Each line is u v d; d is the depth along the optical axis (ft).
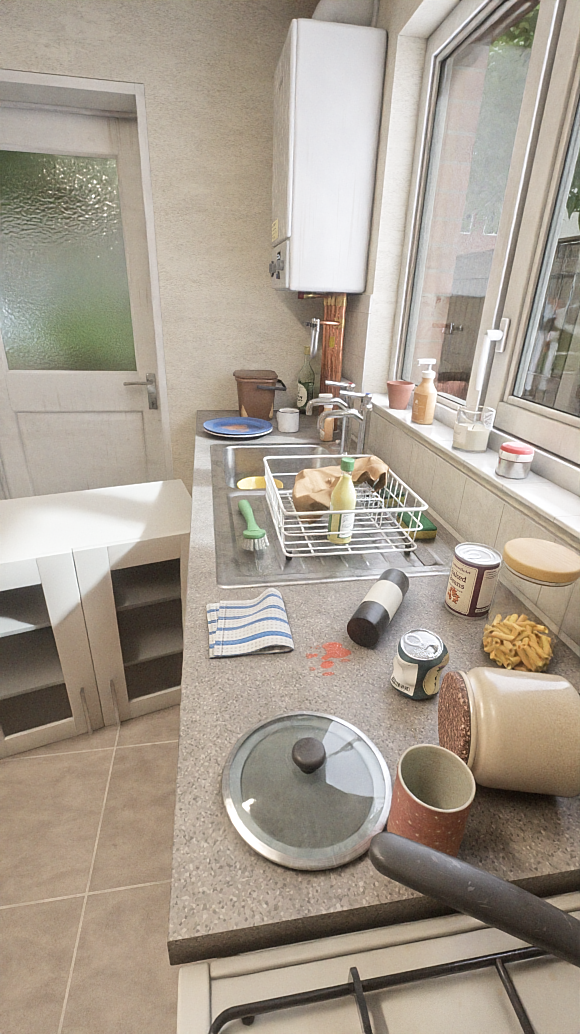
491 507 3.187
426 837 1.389
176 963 1.362
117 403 7.816
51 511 4.785
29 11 5.233
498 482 3.025
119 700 5.429
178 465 7.628
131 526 4.678
